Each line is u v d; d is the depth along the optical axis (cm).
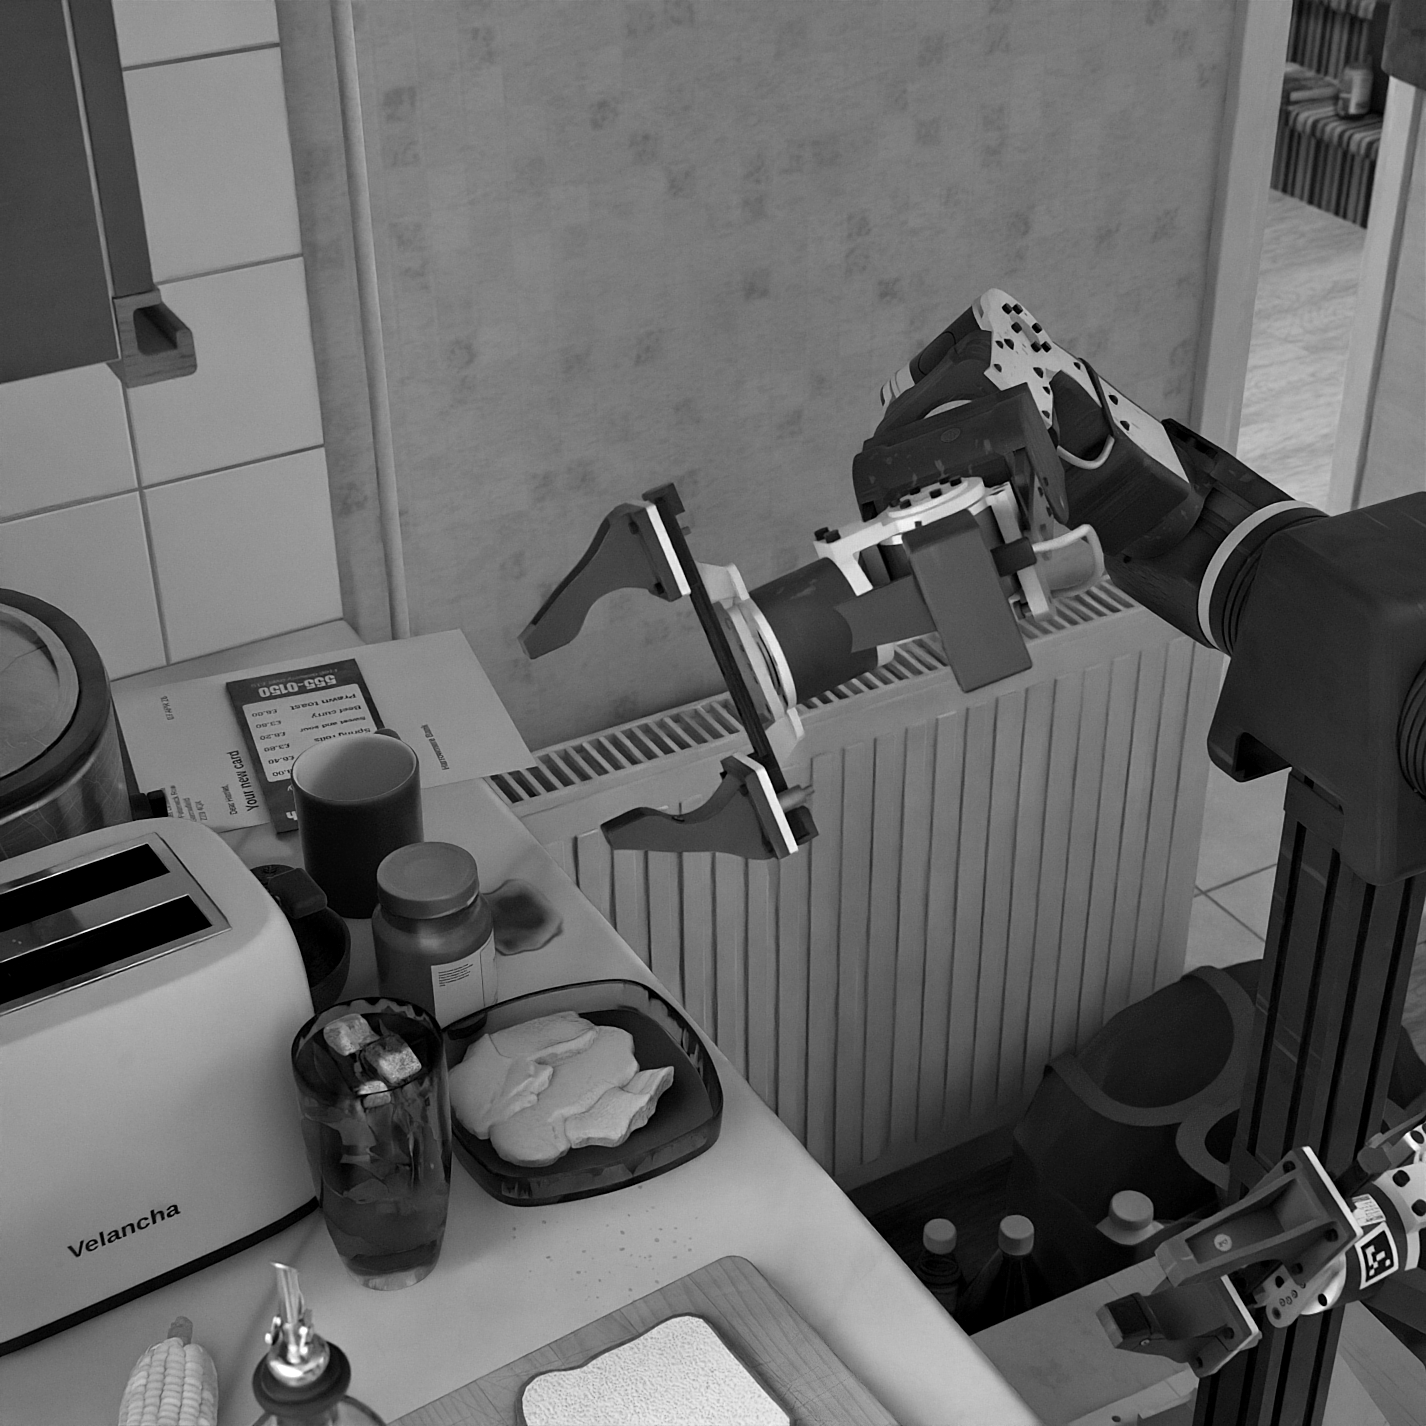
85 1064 112.0
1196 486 130.1
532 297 177.8
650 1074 133.5
